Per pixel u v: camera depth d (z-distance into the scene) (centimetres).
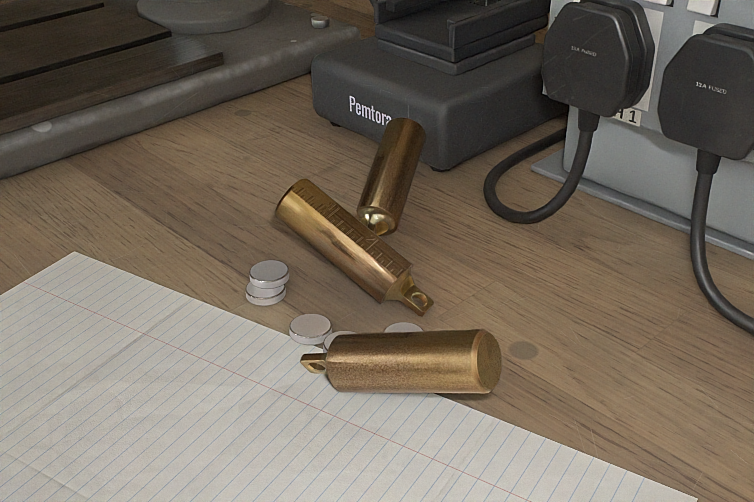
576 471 35.2
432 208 52.7
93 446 36.6
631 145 51.1
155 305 44.8
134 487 34.8
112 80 60.4
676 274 46.7
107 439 37.0
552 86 45.4
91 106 59.3
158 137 61.3
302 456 36.0
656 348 41.6
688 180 49.3
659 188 50.8
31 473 35.5
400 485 34.7
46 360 41.3
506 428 37.2
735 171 47.1
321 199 44.5
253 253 48.8
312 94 61.7
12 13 72.5
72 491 34.6
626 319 43.5
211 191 54.8
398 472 35.2
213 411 38.3
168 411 38.3
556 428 37.3
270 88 68.3
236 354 41.5
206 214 52.4
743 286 45.7
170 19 70.8
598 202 53.1
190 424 37.6
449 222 51.4
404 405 38.4
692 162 48.7
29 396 39.2
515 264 47.6
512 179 55.6
